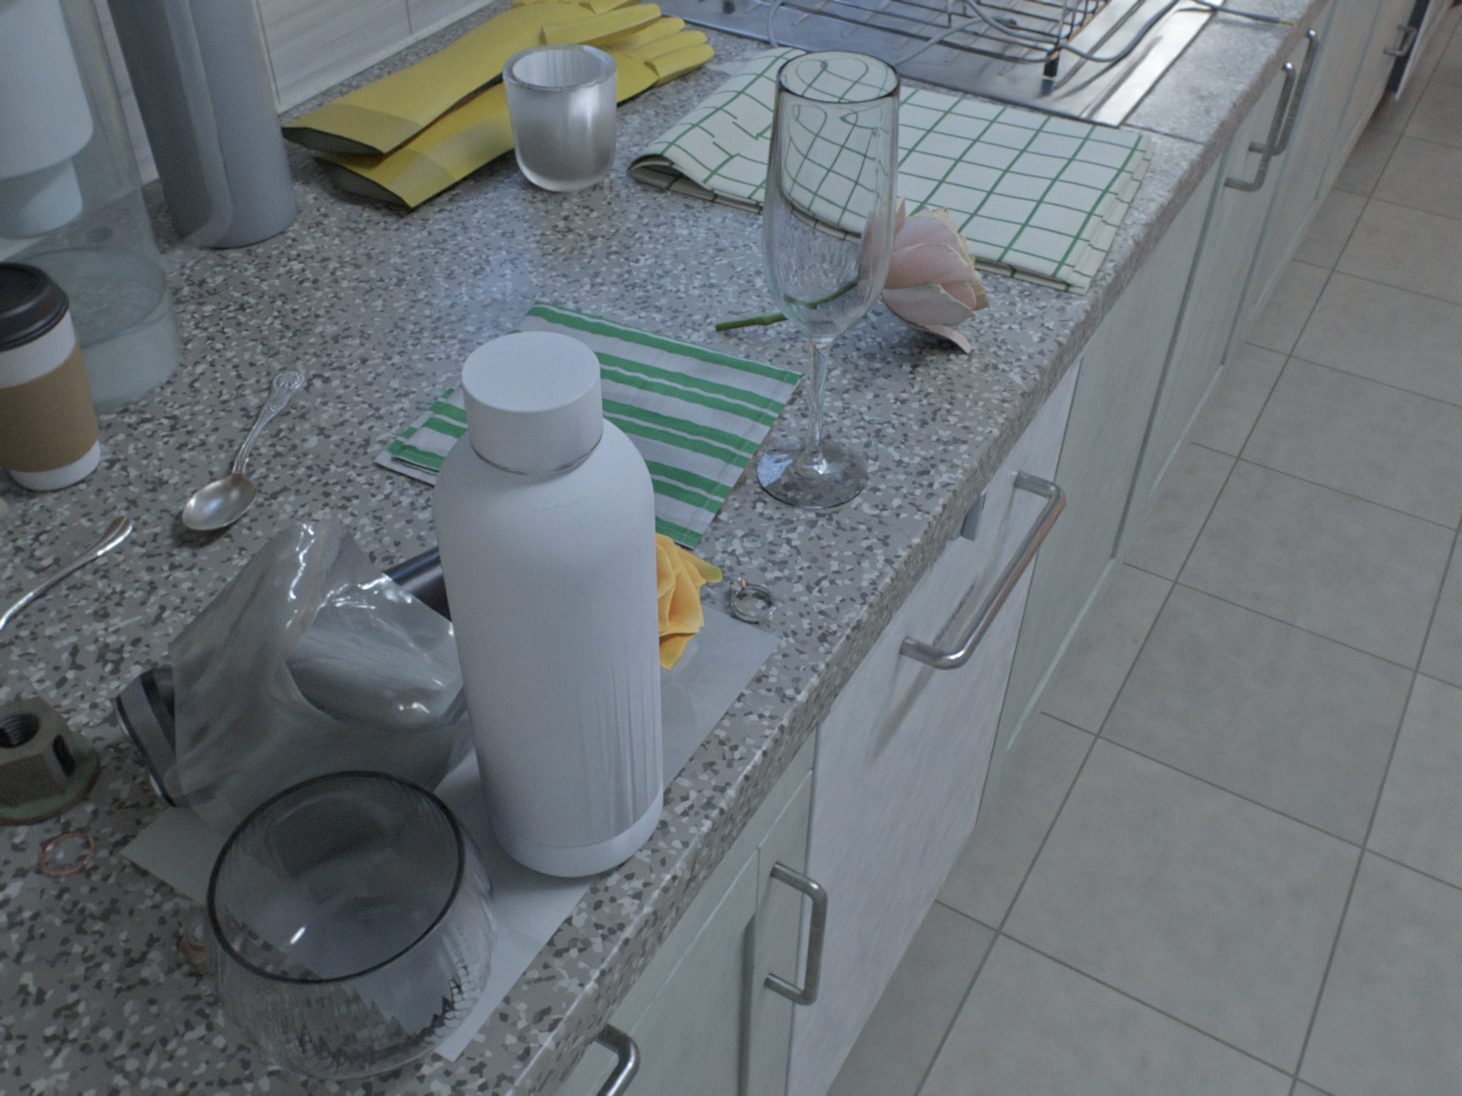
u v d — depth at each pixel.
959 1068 1.415
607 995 0.514
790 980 0.966
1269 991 1.483
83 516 0.684
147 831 0.546
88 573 0.654
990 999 1.472
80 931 0.513
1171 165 0.971
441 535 0.425
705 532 0.680
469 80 0.978
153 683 0.530
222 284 0.844
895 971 1.496
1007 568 0.946
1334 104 2.159
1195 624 1.890
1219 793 1.678
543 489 0.408
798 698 0.602
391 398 0.759
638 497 0.425
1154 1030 1.448
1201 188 1.329
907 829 1.152
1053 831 1.634
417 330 0.809
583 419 0.401
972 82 1.060
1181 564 1.979
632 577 0.435
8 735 0.553
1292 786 1.687
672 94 1.048
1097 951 1.516
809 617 0.638
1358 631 1.883
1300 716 1.770
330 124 0.936
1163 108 1.039
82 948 0.508
